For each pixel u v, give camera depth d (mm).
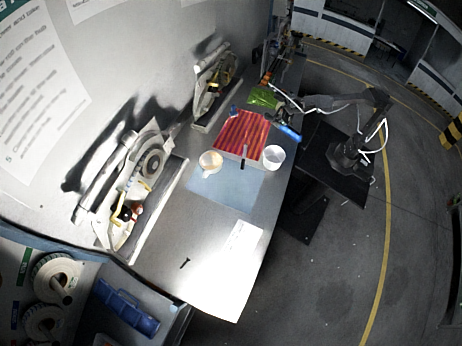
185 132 899
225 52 843
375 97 506
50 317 218
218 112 928
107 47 345
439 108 2828
